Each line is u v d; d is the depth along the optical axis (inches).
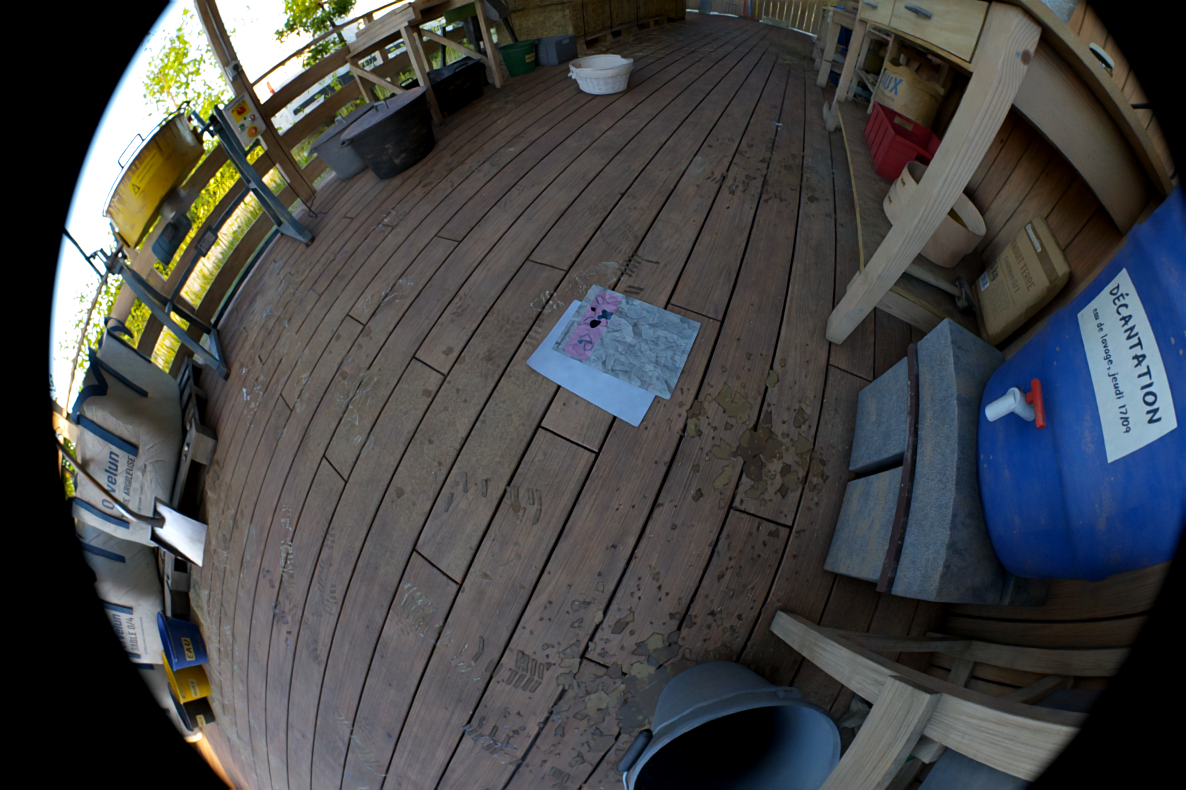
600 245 35.95
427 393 28.74
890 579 12.68
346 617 18.05
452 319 32.49
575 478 25.08
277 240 48.93
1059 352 6.09
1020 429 8.08
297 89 34.12
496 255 36.31
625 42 90.82
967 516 10.30
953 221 19.45
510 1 65.40
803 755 8.50
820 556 21.01
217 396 29.53
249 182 31.28
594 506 24.06
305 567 19.71
